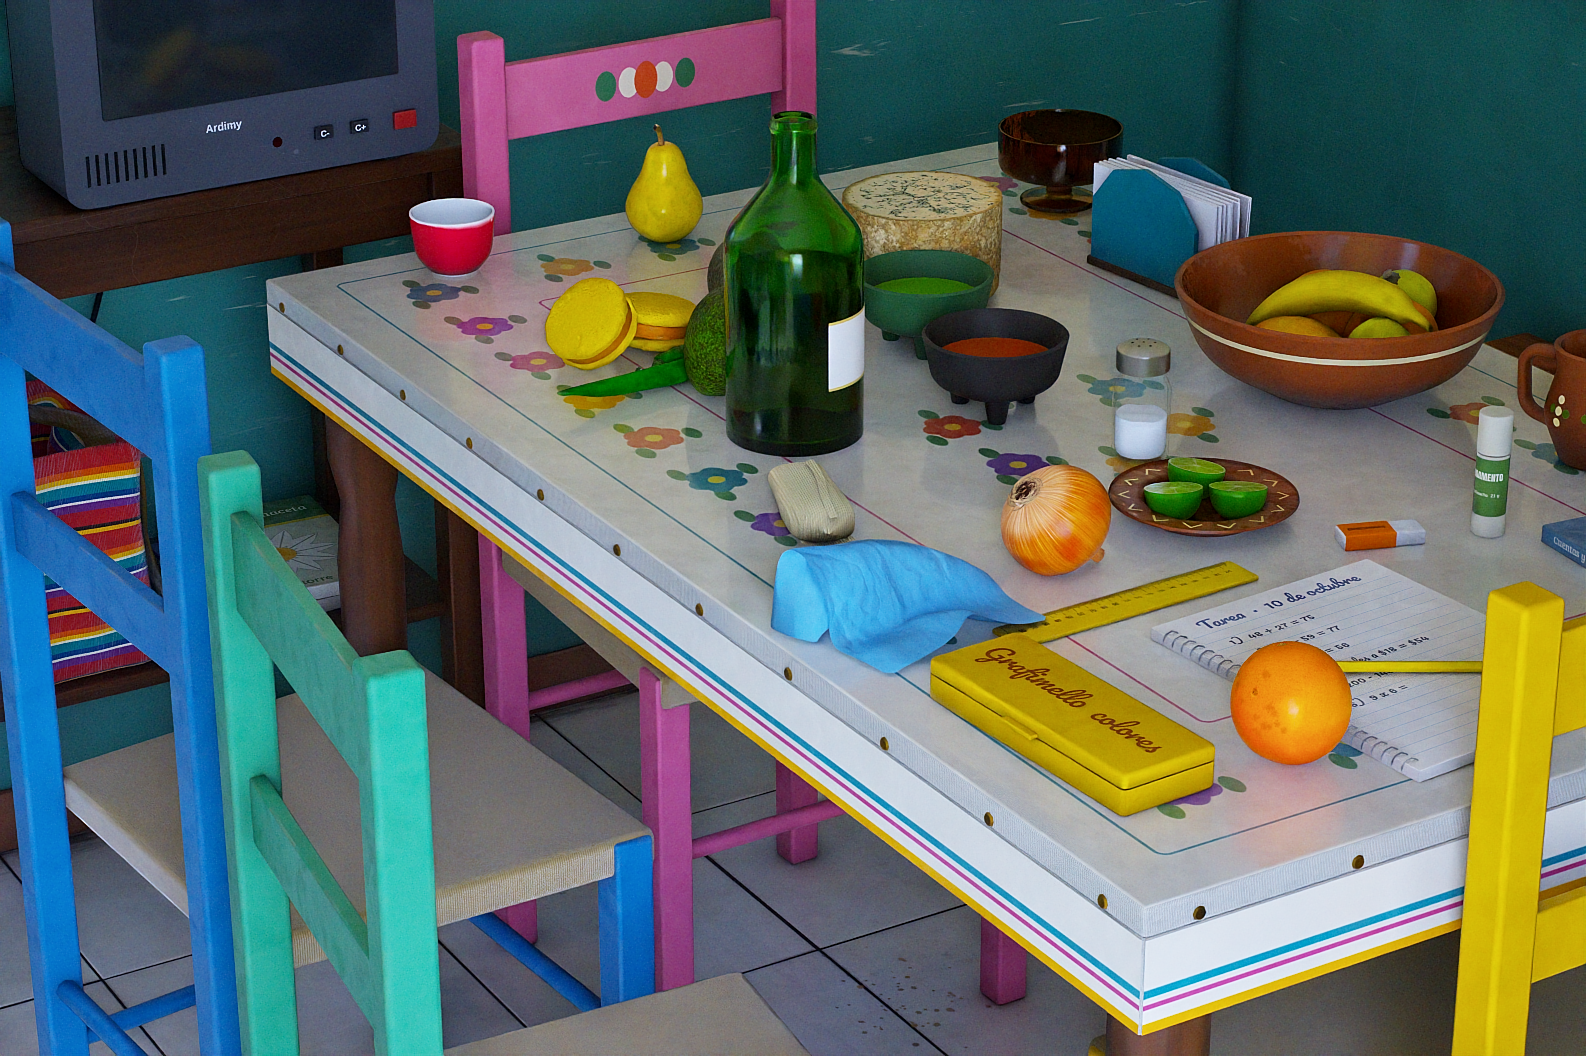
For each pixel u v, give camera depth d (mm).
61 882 2959
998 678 2320
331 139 3253
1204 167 3085
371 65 3245
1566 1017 2582
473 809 2882
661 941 3212
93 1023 2938
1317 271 2897
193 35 3145
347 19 3217
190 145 3183
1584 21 3735
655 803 3161
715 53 3348
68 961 2989
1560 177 3816
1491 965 2178
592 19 3790
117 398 2588
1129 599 2497
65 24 3084
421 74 3278
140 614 2648
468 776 2935
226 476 2284
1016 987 3466
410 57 3266
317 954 2720
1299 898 2172
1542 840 2158
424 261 3119
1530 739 2120
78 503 3331
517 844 2828
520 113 3257
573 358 2905
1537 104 3824
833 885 3686
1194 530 2569
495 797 2901
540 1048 2549
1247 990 2176
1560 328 3866
